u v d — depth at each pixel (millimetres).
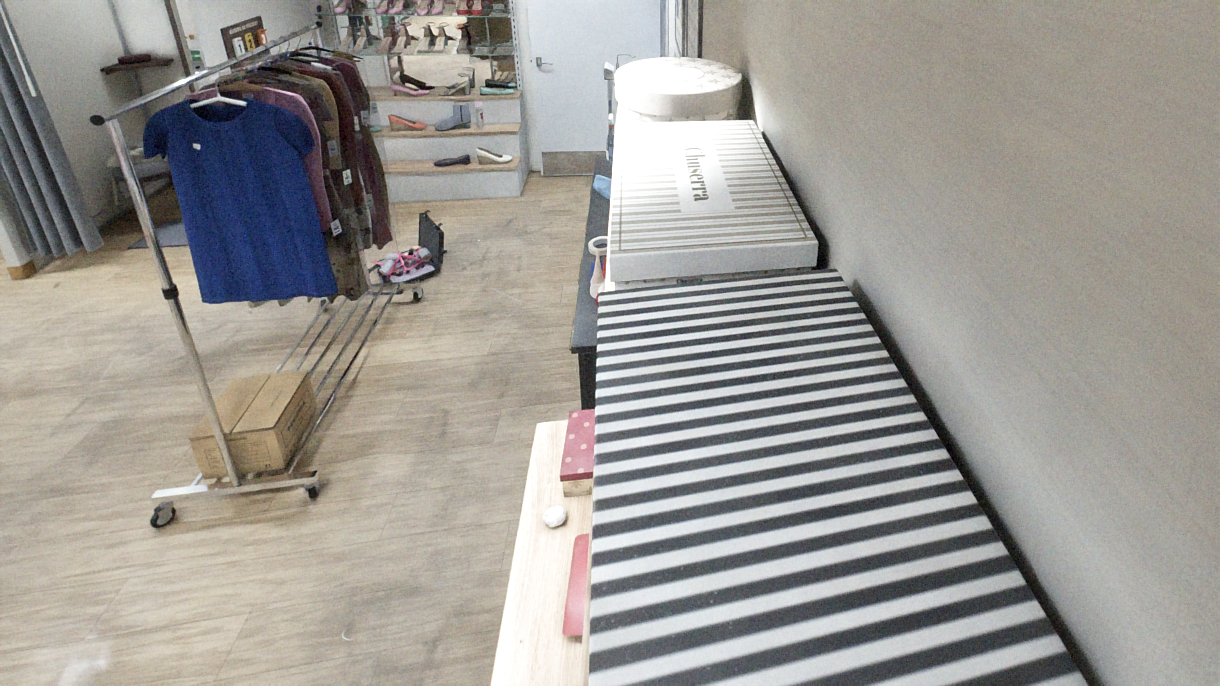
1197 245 242
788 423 425
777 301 552
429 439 2670
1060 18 317
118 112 1789
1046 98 329
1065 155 316
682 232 693
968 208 409
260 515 2318
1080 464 310
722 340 500
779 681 285
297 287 2544
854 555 341
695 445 404
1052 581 333
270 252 2451
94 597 2032
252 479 2313
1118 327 283
